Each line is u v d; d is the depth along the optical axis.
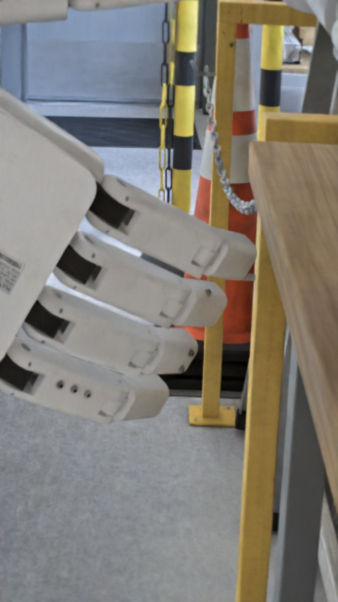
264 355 1.423
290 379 1.186
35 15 0.335
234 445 2.521
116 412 0.414
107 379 0.406
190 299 0.407
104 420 0.409
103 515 2.236
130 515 2.241
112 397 0.405
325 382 0.659
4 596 1.976
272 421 1.449
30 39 5.605
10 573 2.041
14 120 0.336
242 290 2.779
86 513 2.240
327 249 0.875
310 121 1.338
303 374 0.739
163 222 0.374
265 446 1.460
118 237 0.369
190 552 2.130
